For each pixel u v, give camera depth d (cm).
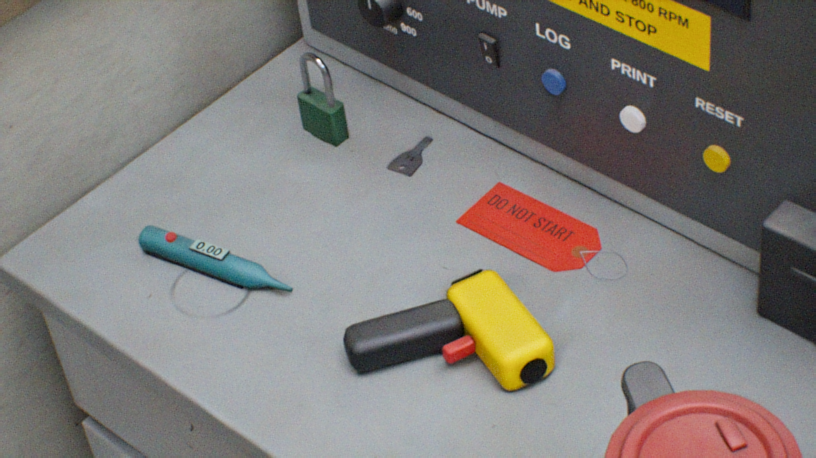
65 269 149.0
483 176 152.1
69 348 156.4
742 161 133.0
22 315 163.6
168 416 148.8
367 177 153.5
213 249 145.3
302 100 155.9
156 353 140.9
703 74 130.3
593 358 135.8
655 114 136.9
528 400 133.4
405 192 151.6
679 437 107.9
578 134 145.3
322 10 161.6
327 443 132.4
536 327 133.5
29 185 157.2
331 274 145.3
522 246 145.3
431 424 132.7
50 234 152.3
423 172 153.2
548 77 142.7
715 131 133.1
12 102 151.5
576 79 141.3
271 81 164.5
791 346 134.7
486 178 151.9
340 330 140.6
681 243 143.8
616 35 134.6
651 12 130.2
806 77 123.0
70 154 159.5
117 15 156.5
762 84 126.5
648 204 144.8
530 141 151.2
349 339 135.3
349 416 134.1
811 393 131.2
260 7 170.5
